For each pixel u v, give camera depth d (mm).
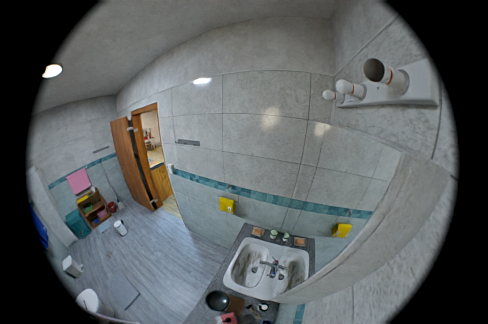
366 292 70
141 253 1244
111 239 1214
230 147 942
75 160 991
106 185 1765
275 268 675
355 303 73
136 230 1616
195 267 1286
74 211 849
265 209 1042
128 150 1600
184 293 892
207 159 1081
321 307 155
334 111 524
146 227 1751
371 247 81
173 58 834
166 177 2585
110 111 1614
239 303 481
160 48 726
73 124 830
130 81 1225
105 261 793
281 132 756
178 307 690
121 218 1743
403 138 102
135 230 1609
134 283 756
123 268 875
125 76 1036
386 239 68
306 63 538
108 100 1479
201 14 411
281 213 993
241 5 356
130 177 1928
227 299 456
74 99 666
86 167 1232
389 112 136
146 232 1649
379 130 182
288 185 873
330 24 331
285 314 304
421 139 56
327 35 386
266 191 967
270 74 634
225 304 454
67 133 733
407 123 86
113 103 1623
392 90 96
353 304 76
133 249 1250
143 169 1879
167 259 1302
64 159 730
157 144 6920
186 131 1059
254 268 821
